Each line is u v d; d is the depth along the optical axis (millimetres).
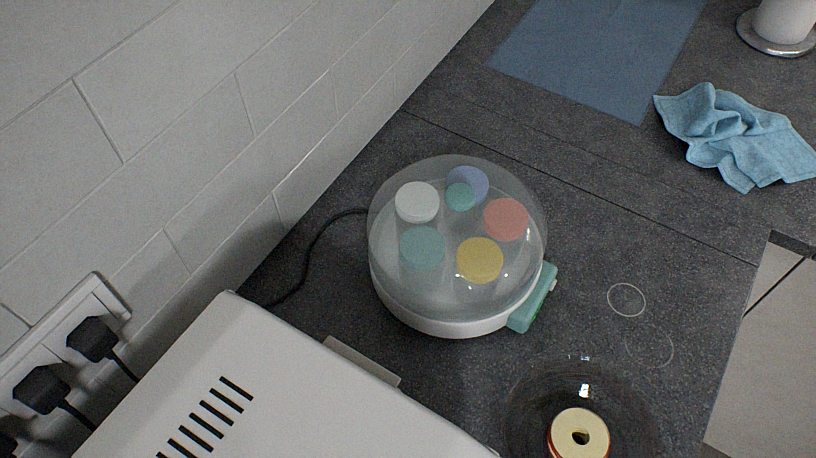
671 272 835
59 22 428
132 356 677
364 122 930
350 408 480
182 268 687
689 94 1015
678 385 741
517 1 1197
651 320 792
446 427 472
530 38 1128
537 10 1179
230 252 760
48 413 547
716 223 883
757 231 875
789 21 1065
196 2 530
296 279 826
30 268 501
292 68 700
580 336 778
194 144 611
